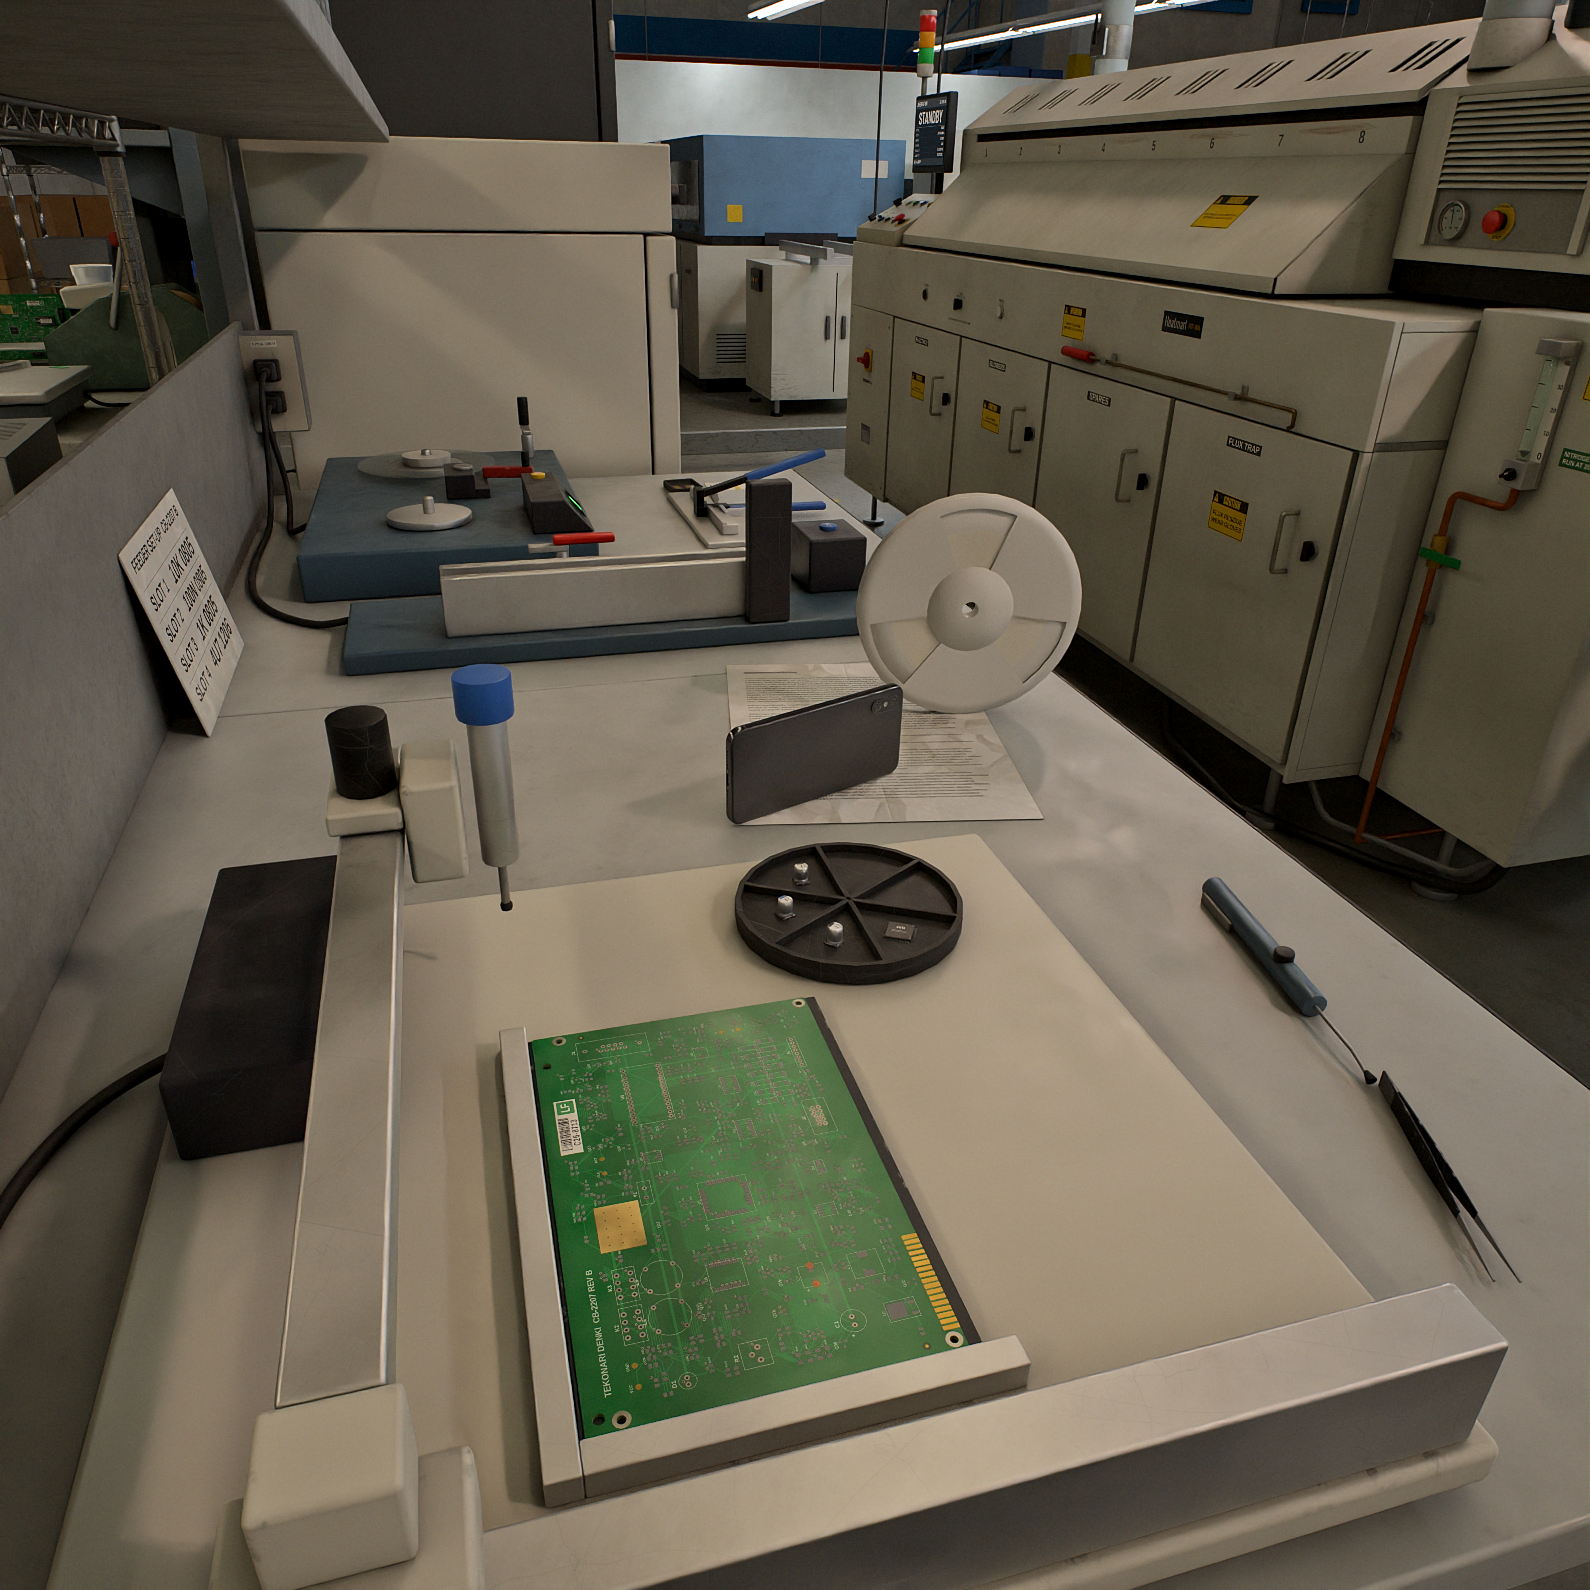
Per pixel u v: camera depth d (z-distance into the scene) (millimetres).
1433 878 2412
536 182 1557
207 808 803
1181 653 2790
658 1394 382
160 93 625
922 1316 410
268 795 821
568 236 1596
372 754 513
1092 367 3030
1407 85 2340
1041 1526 332
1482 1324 365
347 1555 265
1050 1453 325
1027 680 957
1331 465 2248
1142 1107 516
